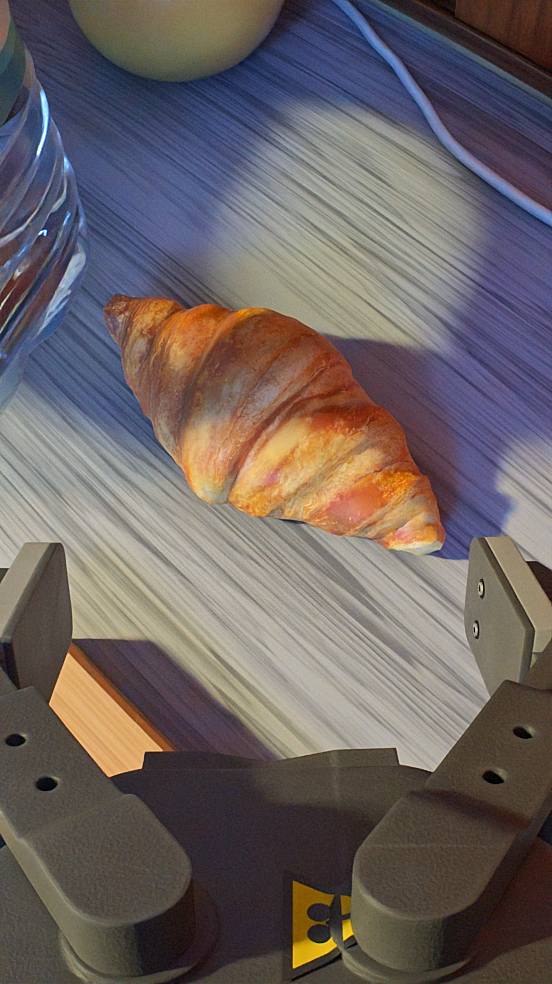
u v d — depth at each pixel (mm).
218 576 272
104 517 282
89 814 79
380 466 256
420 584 267
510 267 313
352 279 314
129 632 266
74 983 69
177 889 70
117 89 363
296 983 69
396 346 302
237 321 262
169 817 90
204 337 267
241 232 325
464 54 361
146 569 274
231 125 349
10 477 290
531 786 85
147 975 69
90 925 67
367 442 255
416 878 71
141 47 318
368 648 260
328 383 264
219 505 281
